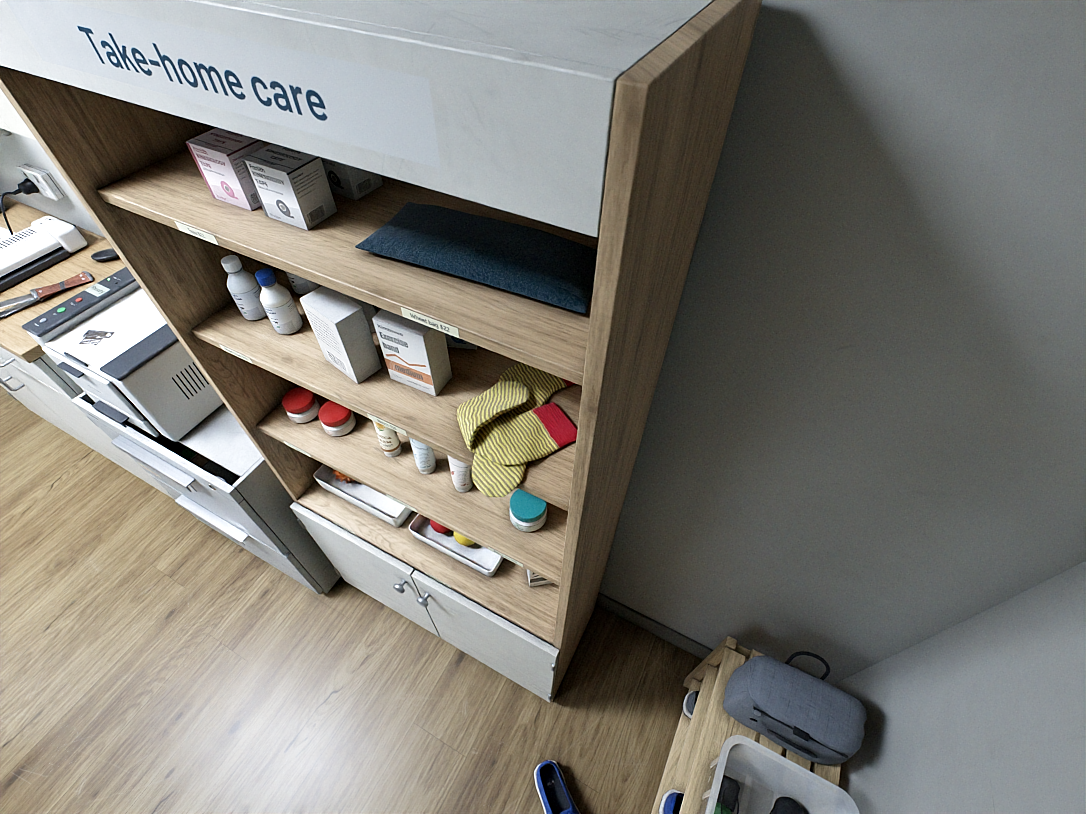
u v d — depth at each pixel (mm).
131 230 770
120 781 1454
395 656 1679
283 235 644
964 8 437
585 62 300
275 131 436
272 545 1471
